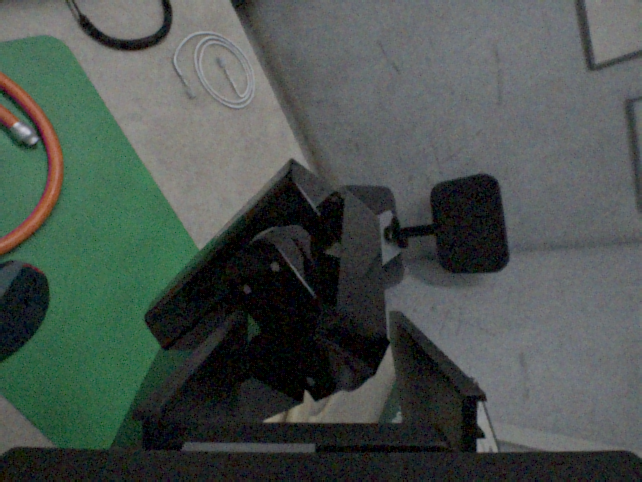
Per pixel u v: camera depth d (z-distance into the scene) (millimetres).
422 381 95
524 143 1374
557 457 51
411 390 106
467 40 1287
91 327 417
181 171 529
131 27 494
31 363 371
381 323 118
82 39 445
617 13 1041
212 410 93
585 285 1295
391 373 902
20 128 371
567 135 1285
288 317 126
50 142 394
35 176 392
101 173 444
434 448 61
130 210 466
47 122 394
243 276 130
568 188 1378
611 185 1297
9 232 369
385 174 1771
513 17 1182
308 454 53
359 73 1561
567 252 1482
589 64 1146
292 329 126
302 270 122
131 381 443
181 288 215
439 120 1494
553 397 1008
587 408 943
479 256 1429
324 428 66
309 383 131
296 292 121
